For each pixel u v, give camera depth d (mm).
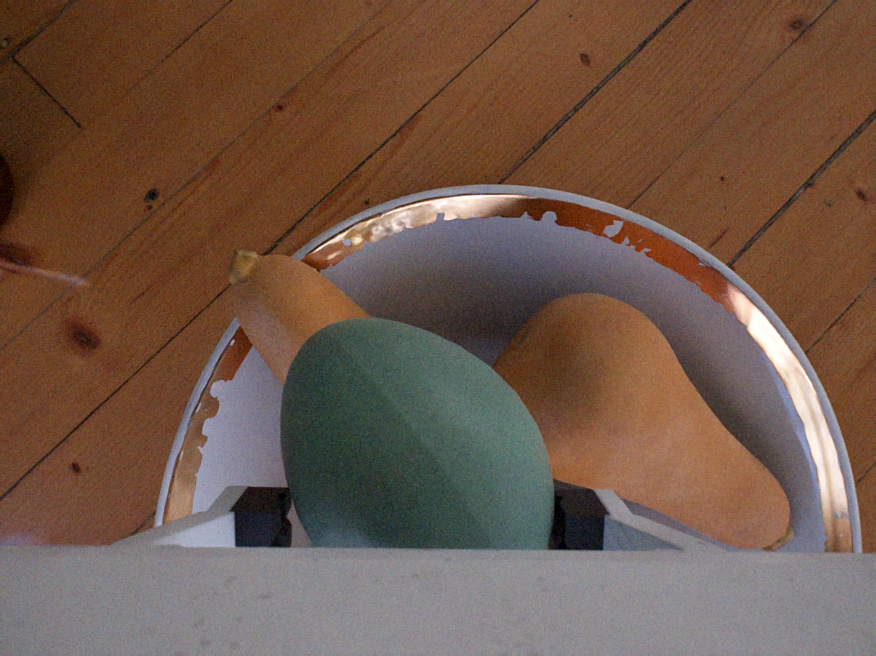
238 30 303
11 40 300
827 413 215
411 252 234
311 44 302
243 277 191
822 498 217
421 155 296
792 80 303
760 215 295
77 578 86
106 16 303
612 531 126
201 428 214
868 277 292
